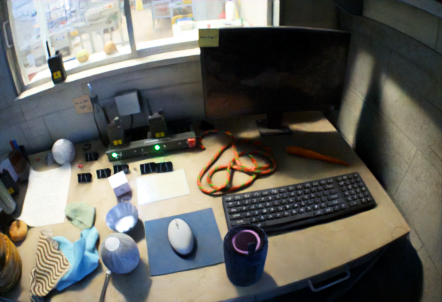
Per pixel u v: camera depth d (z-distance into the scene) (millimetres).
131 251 518
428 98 531
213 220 662
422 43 495
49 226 628
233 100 841
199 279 536
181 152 881
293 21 851
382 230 595
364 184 710
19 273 472
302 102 873
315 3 812
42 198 714
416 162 625
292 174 784
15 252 497
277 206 665
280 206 665
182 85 934
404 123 659
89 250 561
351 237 593
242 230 467
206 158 854
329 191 695
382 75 715
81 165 828
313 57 764
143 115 974
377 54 709
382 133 781
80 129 935
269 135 932
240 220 638
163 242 610
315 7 823
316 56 762
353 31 798
